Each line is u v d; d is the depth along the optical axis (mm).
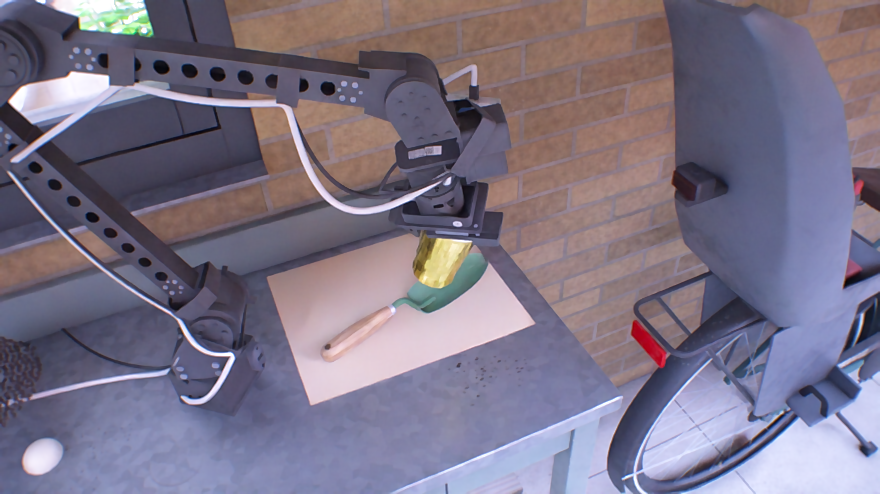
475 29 1064
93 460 848
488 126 679
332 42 979
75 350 1006
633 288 1674
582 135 1296
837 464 1687
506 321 1015
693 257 1708
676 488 1594
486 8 1050
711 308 1338
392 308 994
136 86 618
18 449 862
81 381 956
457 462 830
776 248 916
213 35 915
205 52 624
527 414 882
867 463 1680
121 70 609
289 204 1113
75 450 861
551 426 866
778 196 855
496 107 712
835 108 749
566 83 1205
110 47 598
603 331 1732
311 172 669
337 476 822
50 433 883
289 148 1052
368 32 993
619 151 1365
